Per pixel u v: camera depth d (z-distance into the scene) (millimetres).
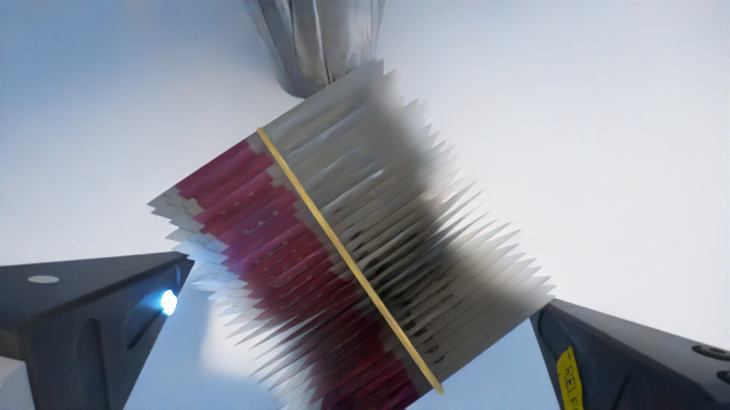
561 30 153
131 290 72
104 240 142
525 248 138
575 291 135
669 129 145
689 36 152
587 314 88
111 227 142
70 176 146
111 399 67
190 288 138
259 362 133
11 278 60
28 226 143
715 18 154
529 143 145
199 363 133
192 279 138
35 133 150
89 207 144
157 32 157
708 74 149
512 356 132
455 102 148
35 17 160
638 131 145
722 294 133
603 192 141
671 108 146
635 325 82
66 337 53
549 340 93
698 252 136
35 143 149
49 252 141
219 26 156
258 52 154
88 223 143
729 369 57
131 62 155
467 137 146
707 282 134
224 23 157
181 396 131
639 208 140
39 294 55
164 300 89
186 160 146
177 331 135
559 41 152
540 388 129
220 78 152
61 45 157
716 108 146
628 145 144
